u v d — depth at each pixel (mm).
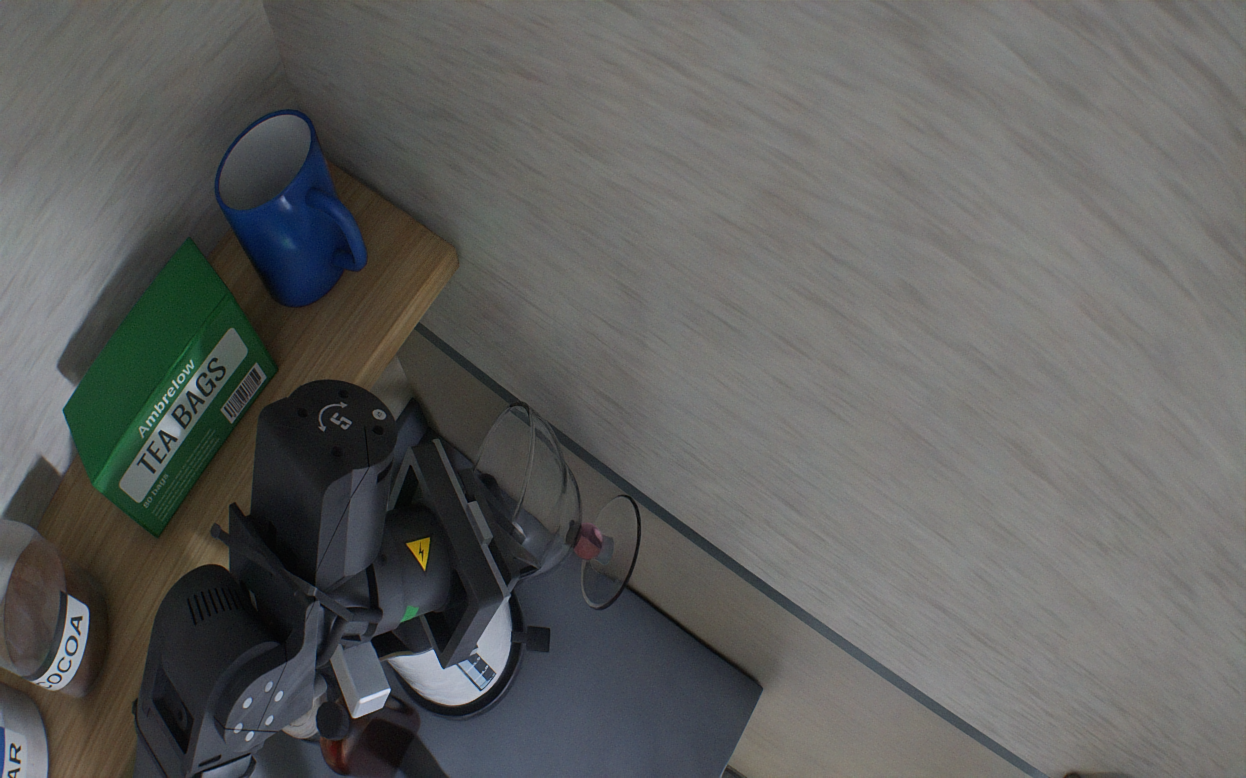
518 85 324
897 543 390
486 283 505
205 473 397
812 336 318
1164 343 183
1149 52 131
